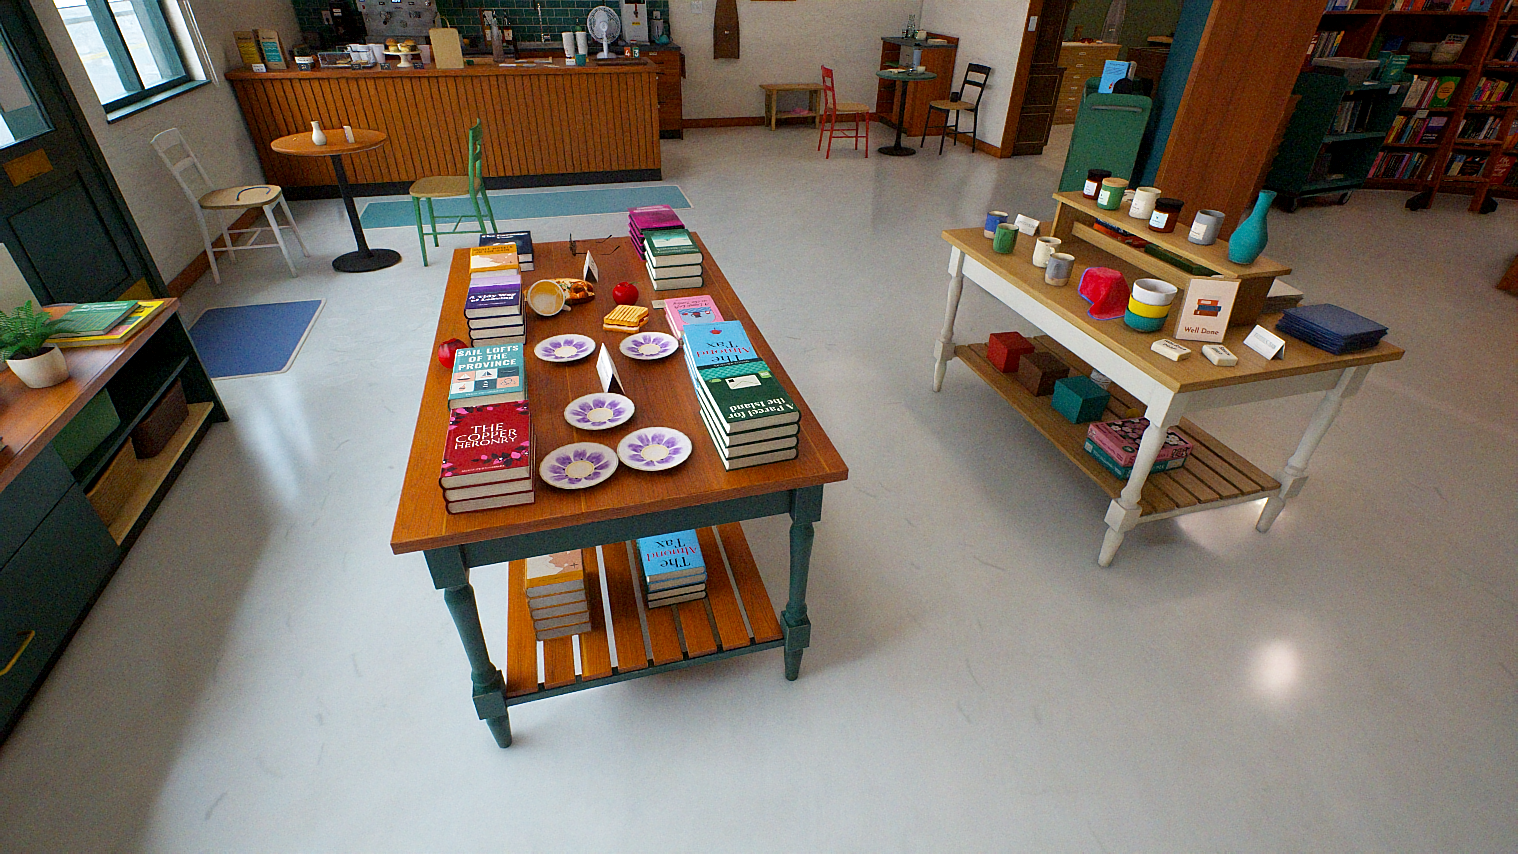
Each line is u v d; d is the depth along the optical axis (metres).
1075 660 2.004
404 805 1.633
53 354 2.090
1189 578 2.280
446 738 1.773
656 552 1.882
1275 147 5.427
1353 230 5.362
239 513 2.469
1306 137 5.451
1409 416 3.133
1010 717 1.848
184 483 2.602
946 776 1.712
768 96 8.160
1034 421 2.644
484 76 5.432
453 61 5.364
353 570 2.250
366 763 1.716
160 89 4.270
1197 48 3.935
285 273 4.308
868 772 1.717
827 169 6.678
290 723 1.801
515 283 1.984
